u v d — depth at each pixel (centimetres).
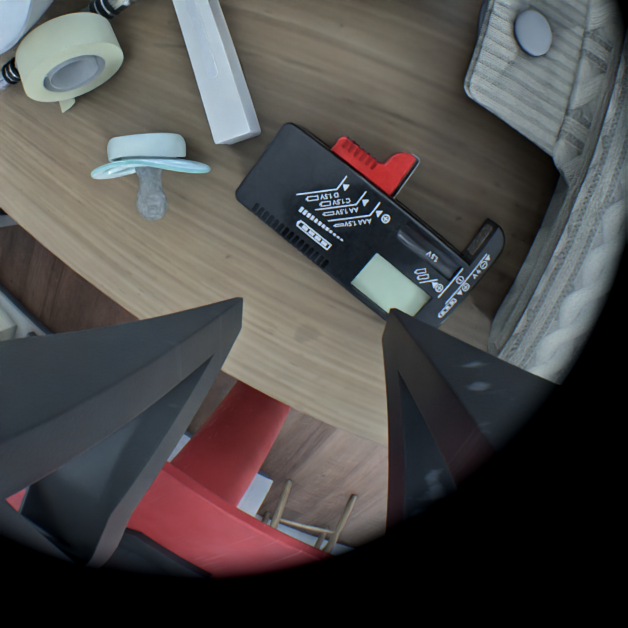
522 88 10.9
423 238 13.3
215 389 115.5
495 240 11.8
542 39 10.2
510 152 13.3
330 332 16.6
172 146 17.7
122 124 22.1
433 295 12.8
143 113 21.5
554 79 10.2
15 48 26.7
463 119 14.4
